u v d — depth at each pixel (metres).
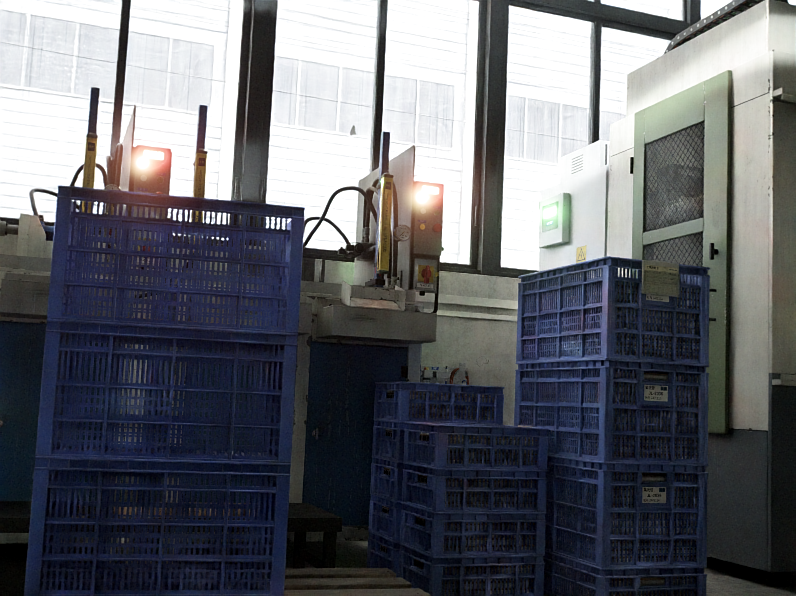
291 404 2.417
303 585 2.586
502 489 3.171
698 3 6.581
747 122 3.913
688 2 6.578
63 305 2.492
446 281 5.755
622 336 3.087
